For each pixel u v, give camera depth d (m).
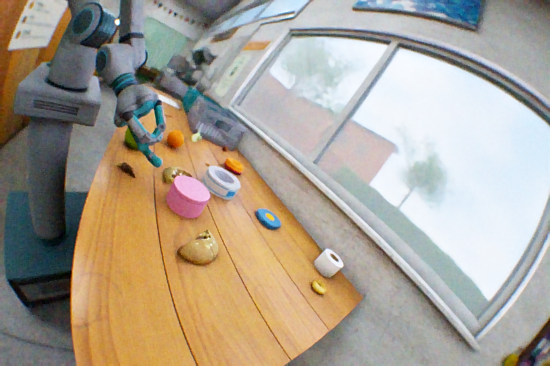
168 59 5.821
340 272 0.670
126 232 0.264
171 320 0.197
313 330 0.335
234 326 0.253
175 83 2.150
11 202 0.228
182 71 2.931
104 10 0.192
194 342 0.189
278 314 0.332
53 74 0.184
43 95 0.170
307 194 0.908
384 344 0.477
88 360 0.068
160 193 0.419
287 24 1.527
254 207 0.711
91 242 0.193
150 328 0.165
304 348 0.277
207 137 1.054
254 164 1.225
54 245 0.361
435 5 0.512
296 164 0.959
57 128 0.264
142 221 0.312
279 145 1.191
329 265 0.567
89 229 0.205
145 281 0.221
